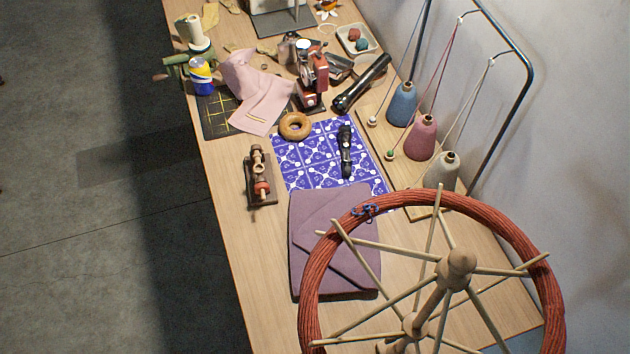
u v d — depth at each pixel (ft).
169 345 6.411
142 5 10.307
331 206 4.224
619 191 2.730
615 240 2.864
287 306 3.883
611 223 2.859
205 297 6.780
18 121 8.514
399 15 4.888
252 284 3.982
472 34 3.727
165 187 7.777
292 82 5.230
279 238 4.215
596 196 2.919
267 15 5.792
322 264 2.604
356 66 5.389
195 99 5.100
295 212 4.232
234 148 4.749
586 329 3.362
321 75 4.532
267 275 4.027
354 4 5.992
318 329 2.427
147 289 6.835
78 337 6.452
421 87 4.866
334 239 2.681
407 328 2.873
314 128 4.892
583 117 2.844
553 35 2.894
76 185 7.784
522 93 3.147
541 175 3.387
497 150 3.844
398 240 4.214
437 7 4.121
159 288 6.845
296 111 5.018
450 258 1.990
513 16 3.200
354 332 3.772
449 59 4.173
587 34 2.640
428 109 4.852
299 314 2.460
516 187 3.729
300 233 4.084
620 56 2.471
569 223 3.234
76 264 7.032
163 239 7.269
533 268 2.620
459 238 4.229
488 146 3.957
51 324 6.543
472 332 3.778
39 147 8.200
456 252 1.992
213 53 5.219
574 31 2.725
